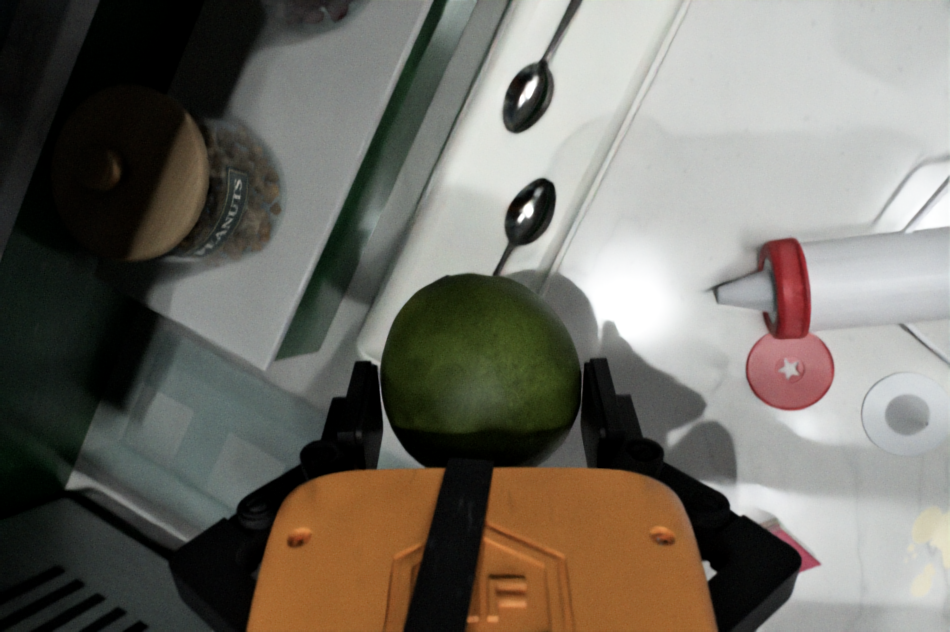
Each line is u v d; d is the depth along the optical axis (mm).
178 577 189
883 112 435
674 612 152
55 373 494
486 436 230
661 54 443
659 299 467
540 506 175
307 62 422
